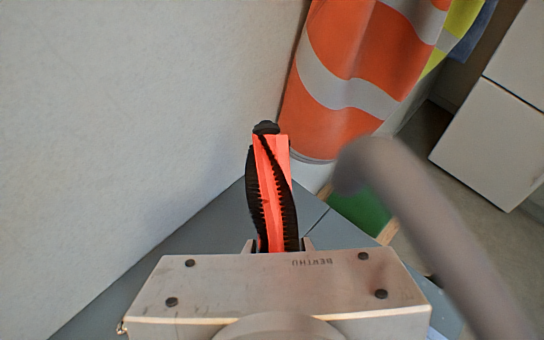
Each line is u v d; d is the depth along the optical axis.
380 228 1.045
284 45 0.456
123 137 0.316
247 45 0.391
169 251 0.488
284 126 0.536
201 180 0.493
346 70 0.416
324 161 0.602
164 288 0.152
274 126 0.251
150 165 0.376
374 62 0.472
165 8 0.266
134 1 0.237
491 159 1.638
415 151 2.020
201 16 0.305
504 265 1.572
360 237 0.546
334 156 0.589
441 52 0.730
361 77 0.490
